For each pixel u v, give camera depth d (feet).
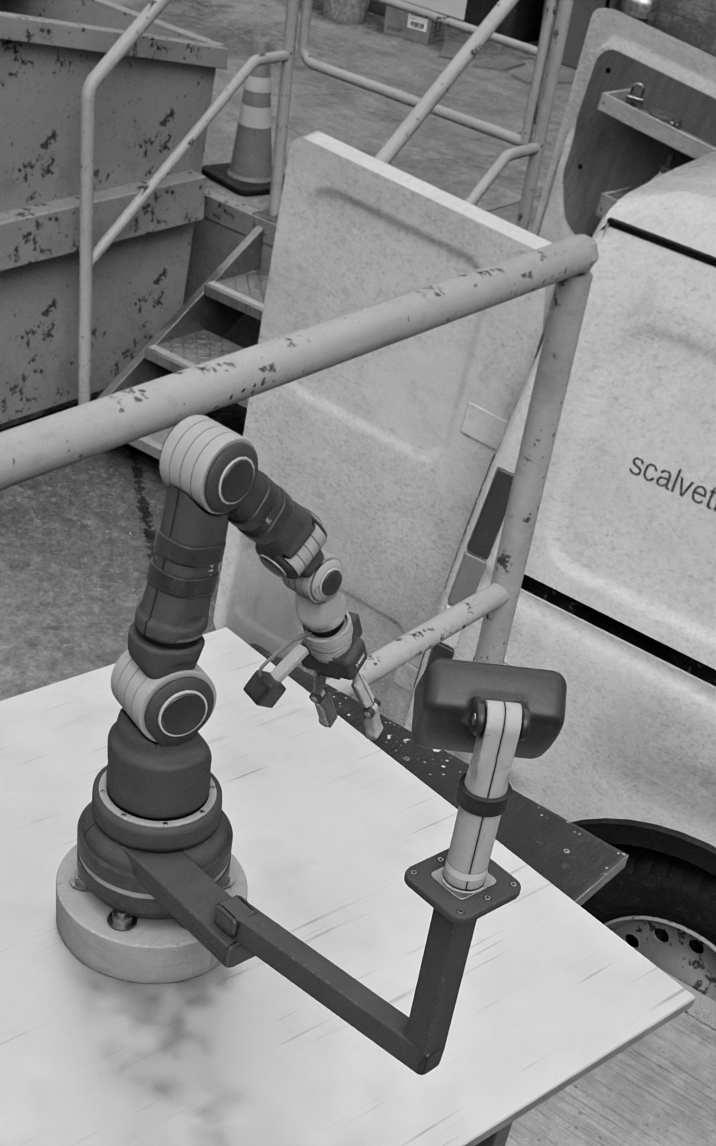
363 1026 3.792
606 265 8.156
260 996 4.411
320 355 5.487
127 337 17.019
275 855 4.882
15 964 4.367
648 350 8.153
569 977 4.656
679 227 7.981
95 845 4.229
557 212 13.059
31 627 14.025
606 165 12.659
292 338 5.414
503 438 8.744
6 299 15.381
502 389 8.924
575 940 4.785
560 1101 7.886
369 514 9.935
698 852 8.957
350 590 10.355
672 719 8.708
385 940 4.661
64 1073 4.096
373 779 5.252
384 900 4.797
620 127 12.435
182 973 4.391
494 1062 4.350
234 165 17.638
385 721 5.604
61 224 15.155
